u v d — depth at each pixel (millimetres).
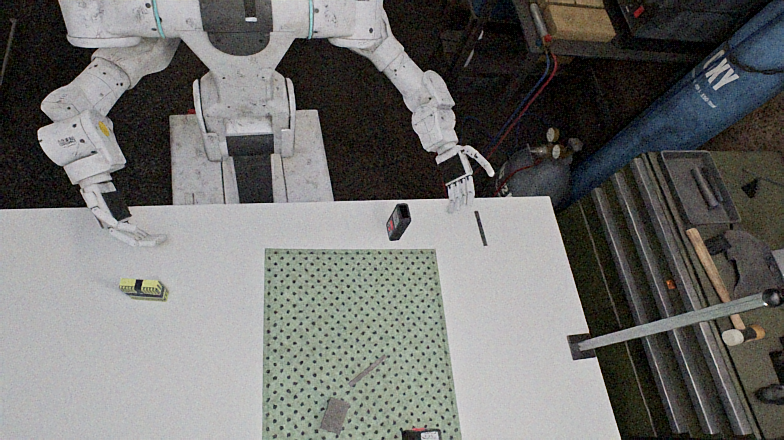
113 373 878
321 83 2221
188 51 2126
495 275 1146
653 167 1289
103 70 906
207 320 954
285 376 939
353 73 2291
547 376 1069
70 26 726
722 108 1395
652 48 1582
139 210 1015
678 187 1276
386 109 2244
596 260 1502
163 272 973
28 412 824
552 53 1450
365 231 1117
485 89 2413
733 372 1079
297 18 771
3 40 1839
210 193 1472
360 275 1063
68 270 934
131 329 915
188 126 1551
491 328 1086
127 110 1936
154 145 1899
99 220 840
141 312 932
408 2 2590
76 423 833
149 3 698
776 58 1225
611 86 2157
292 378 941
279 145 1176
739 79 1314
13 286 900
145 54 962
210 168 1507
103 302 924
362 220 1127
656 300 1243
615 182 1373
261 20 753
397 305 1054
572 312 1152
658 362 1258
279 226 1073
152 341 915
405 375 994
